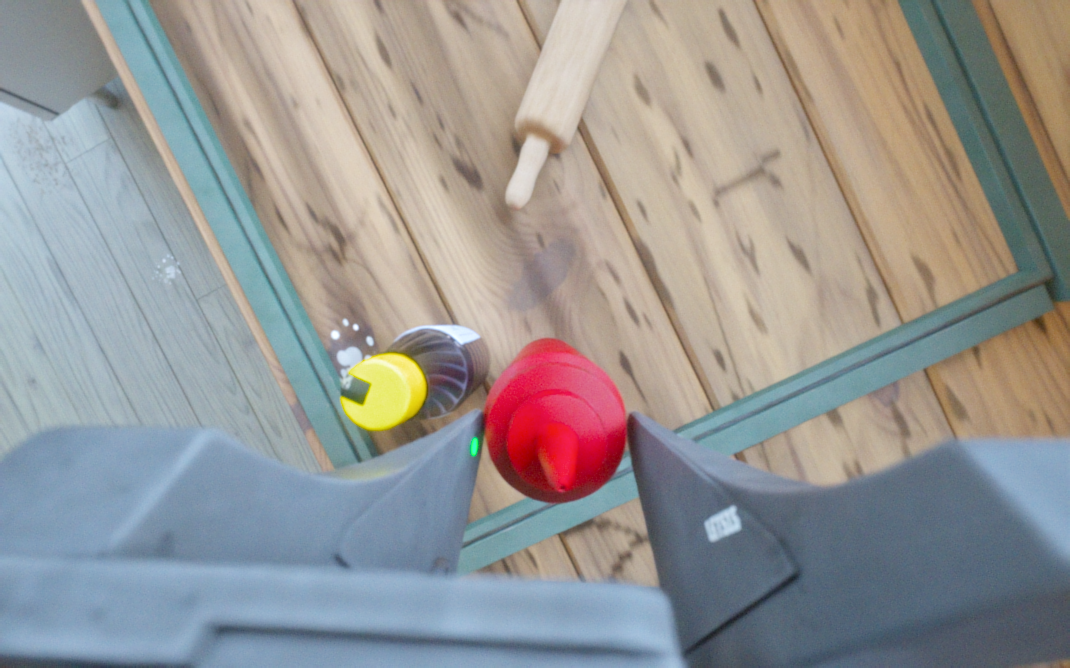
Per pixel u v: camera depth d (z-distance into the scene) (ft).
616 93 0.933
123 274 4.099
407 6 0.946
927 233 0.916
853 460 0.952
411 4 0.943
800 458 0.958
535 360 0.467
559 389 0.418
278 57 0.966
